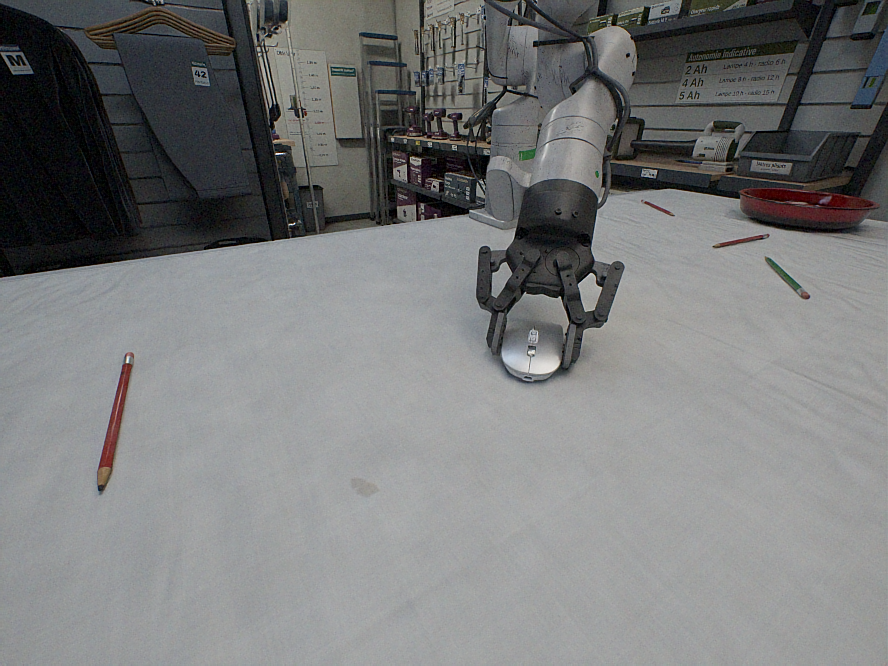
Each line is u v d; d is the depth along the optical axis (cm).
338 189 426.5
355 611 18.4
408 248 68.0
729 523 22.5
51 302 47.7
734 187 136.9
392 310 46.5
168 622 17.9
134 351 38.1
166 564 20.2
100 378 34.2
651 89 191.4
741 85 160.4
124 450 27.0
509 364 34.1
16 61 111.3
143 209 167.3
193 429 28.8
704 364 36.9
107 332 41.3
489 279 37.8
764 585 19.5
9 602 18.6
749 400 32.3
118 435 28.2
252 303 47.9
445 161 341.2
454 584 19.5
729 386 33.9
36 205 124.6
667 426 29.5
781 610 18.5
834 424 29.8
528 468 25.9
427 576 19.8
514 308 47.2
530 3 40.2
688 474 25.5
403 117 420.9
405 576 19.8
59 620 17.9
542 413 30.7
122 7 140.4
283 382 33.9
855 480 25.2
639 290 52.4
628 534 21.9
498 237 74.5
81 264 155.8
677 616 18.3
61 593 18.9
